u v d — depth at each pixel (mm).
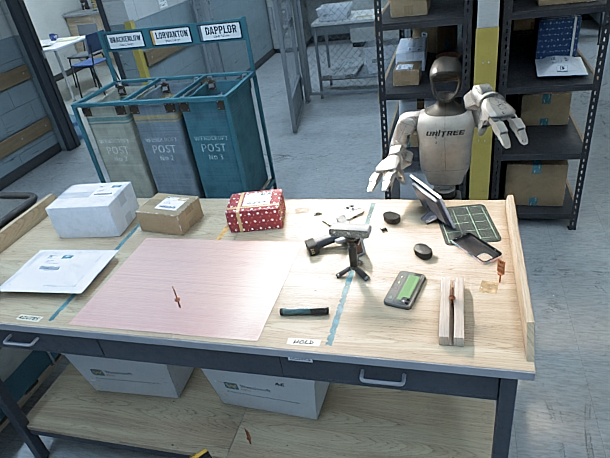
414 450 1730
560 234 3027
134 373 2001
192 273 1677
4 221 2093
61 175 4890
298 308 1428
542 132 3092
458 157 1912
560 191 3033
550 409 2044
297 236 1787
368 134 4738
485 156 2873
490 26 2509
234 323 1439
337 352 1294
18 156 4953
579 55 3014
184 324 1464
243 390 1897
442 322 1293
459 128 1854
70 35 8770
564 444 1911
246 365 1467
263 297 1521
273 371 1452
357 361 1284
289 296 1510
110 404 2082
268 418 1920
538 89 2669
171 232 1909
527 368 1173
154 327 1470
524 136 1438
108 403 2088
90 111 3462
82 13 8469
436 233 1688
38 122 5145
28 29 4874
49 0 8303
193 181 3578
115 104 3324
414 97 2852
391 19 2752
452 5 2859
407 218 1791
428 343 1279
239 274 1637
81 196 1980
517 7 2584
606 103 4612
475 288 1431
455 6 2823
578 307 2501
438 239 1657
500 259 1401
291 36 5359
